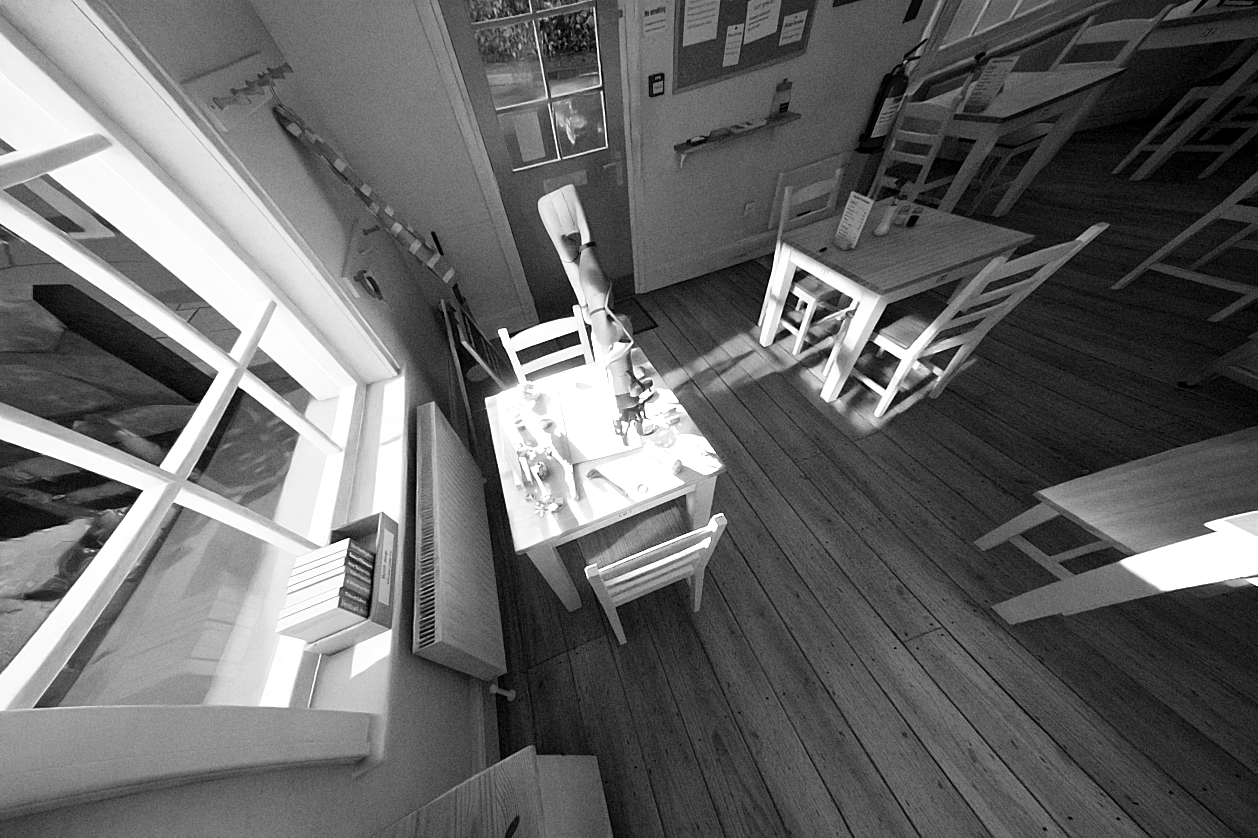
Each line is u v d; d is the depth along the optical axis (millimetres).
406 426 1440
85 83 961
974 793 1254
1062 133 2941
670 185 2785
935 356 2406
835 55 2624
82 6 908
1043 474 1854
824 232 2088
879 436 2073
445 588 1136
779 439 2135
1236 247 2681
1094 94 2815
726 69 2435
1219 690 1388
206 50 1274
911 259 1810
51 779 449
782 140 2854
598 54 2205
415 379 1888
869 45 2664
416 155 2214
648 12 2156
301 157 1580
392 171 2229
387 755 819
